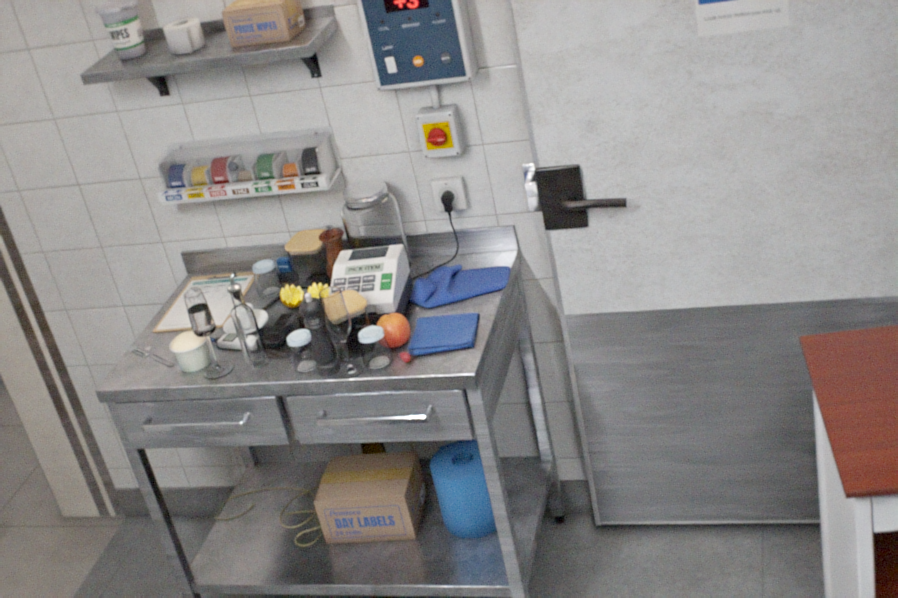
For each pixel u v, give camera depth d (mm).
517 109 3025
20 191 3492
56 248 3568
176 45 2957
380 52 2935
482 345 2822
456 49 2888
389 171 3194
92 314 3665
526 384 3373
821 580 3201
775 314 3052
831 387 2413
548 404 3462
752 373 3153
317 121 3166
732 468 3320
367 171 3208
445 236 3238
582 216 3015
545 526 3609
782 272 2990
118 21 2969
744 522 3406
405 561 3236
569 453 3535
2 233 3582
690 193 2938
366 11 2889
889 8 2618
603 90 2854
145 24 3133
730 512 3397
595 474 3434
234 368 2959
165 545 3262
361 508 3280
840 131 2779
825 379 2440
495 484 2901
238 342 3023
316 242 3201
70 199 3467
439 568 3185
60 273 3612
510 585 3057
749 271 3009
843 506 2432
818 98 2751
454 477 3180
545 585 3391
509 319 3105
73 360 3777
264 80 3139
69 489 4075
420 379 2764
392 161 3177
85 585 3798
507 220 3190
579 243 3074
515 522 3285
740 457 3295
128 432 3054
